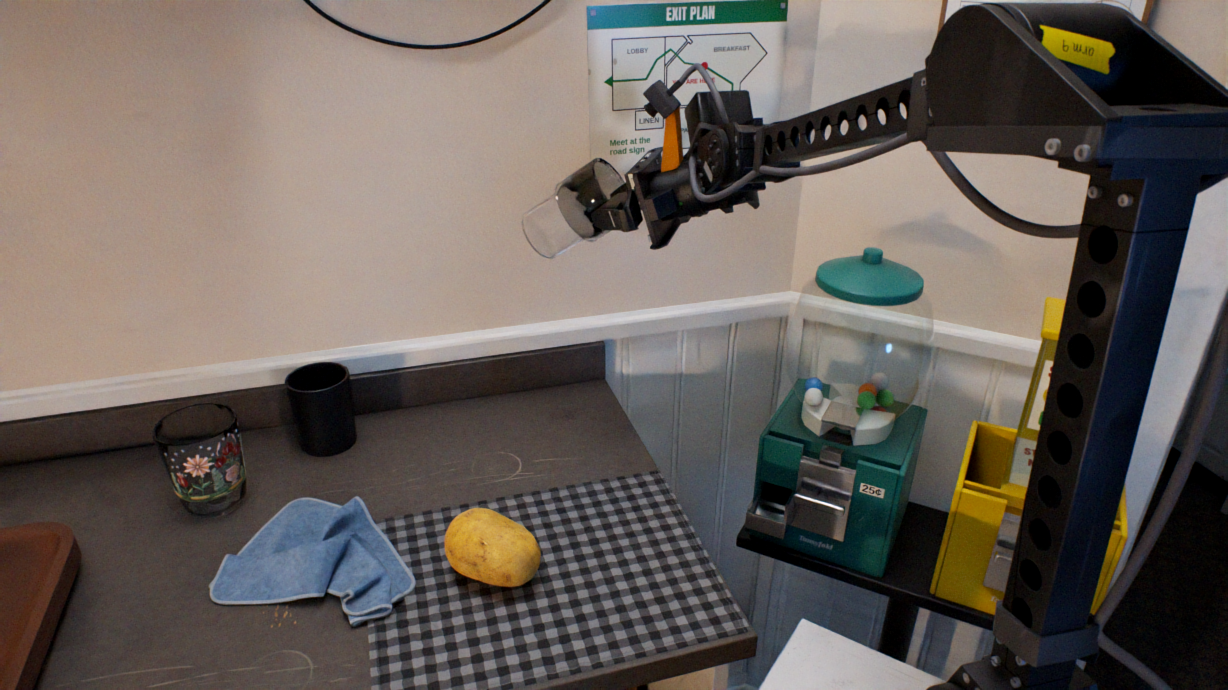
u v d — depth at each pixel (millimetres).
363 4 929
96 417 1027
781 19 1081
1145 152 337
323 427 1025
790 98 1140
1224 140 343
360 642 774
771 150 736
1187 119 339
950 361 1204
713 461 1392
